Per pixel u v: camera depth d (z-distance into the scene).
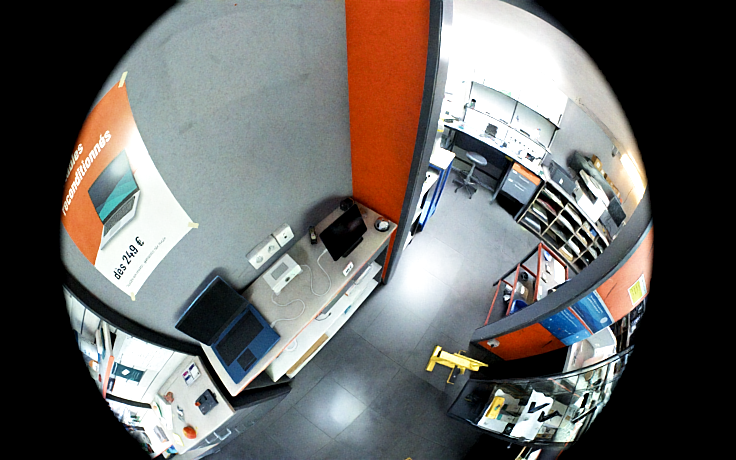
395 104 0.575
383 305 1.622
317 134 0.681
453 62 1.605
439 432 0.874
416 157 0.679
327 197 0.976
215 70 0.239
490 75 1.392
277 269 0.743
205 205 0.460
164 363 0.406
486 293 1.613
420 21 0.260
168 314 0.442
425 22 0.255
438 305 1.592
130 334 0.220
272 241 0.759
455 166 2.926
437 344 1.380
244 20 0.167
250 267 0.770
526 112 1.385
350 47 0.465
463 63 1.520
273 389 0.932
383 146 0.760
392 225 0.994
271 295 0.774
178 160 0.312
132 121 0.119
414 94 0.499
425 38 0.308
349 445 0.868
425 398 1.103
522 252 1.873
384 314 1.573
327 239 0.802
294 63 0.399
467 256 1.885
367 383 1.223
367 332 1.484
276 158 0.600
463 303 1.580
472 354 1.278
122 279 0.228
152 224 0.309
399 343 1.415
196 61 0.173
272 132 0.523
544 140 1.417
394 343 1.417
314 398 1.137
